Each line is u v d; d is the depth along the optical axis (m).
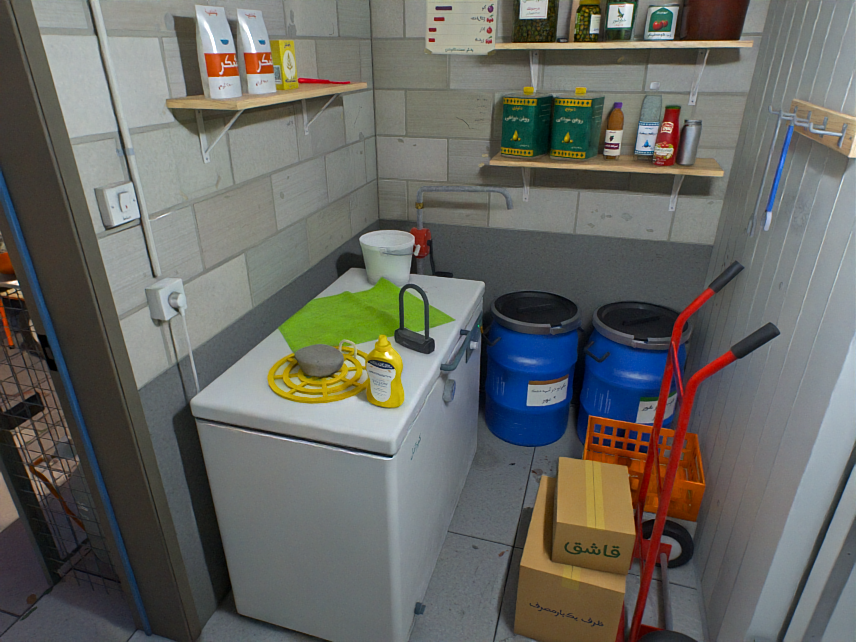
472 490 2.397
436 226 2.782
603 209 2.518
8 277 1.423
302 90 1.657
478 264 2.801
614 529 1.591
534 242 2.672
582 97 2.151
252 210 1.809
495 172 2.588
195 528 1.734
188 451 1.655
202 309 1.635
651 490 2.004
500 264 2.768
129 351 1.394
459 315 1.947
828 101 1.356
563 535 1.632
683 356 2.359
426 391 1.569
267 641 1.797
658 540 1.521
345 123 2.364
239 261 1.776
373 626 1.661
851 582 1.189
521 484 2.428
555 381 2.493
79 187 1.197
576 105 2.174
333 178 2.319
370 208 2.733
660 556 1.961
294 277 2.122
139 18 1.300
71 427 1.489
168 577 1.657
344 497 1.468
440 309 1.992
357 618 1.667
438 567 2.045
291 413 1.432
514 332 2.438
